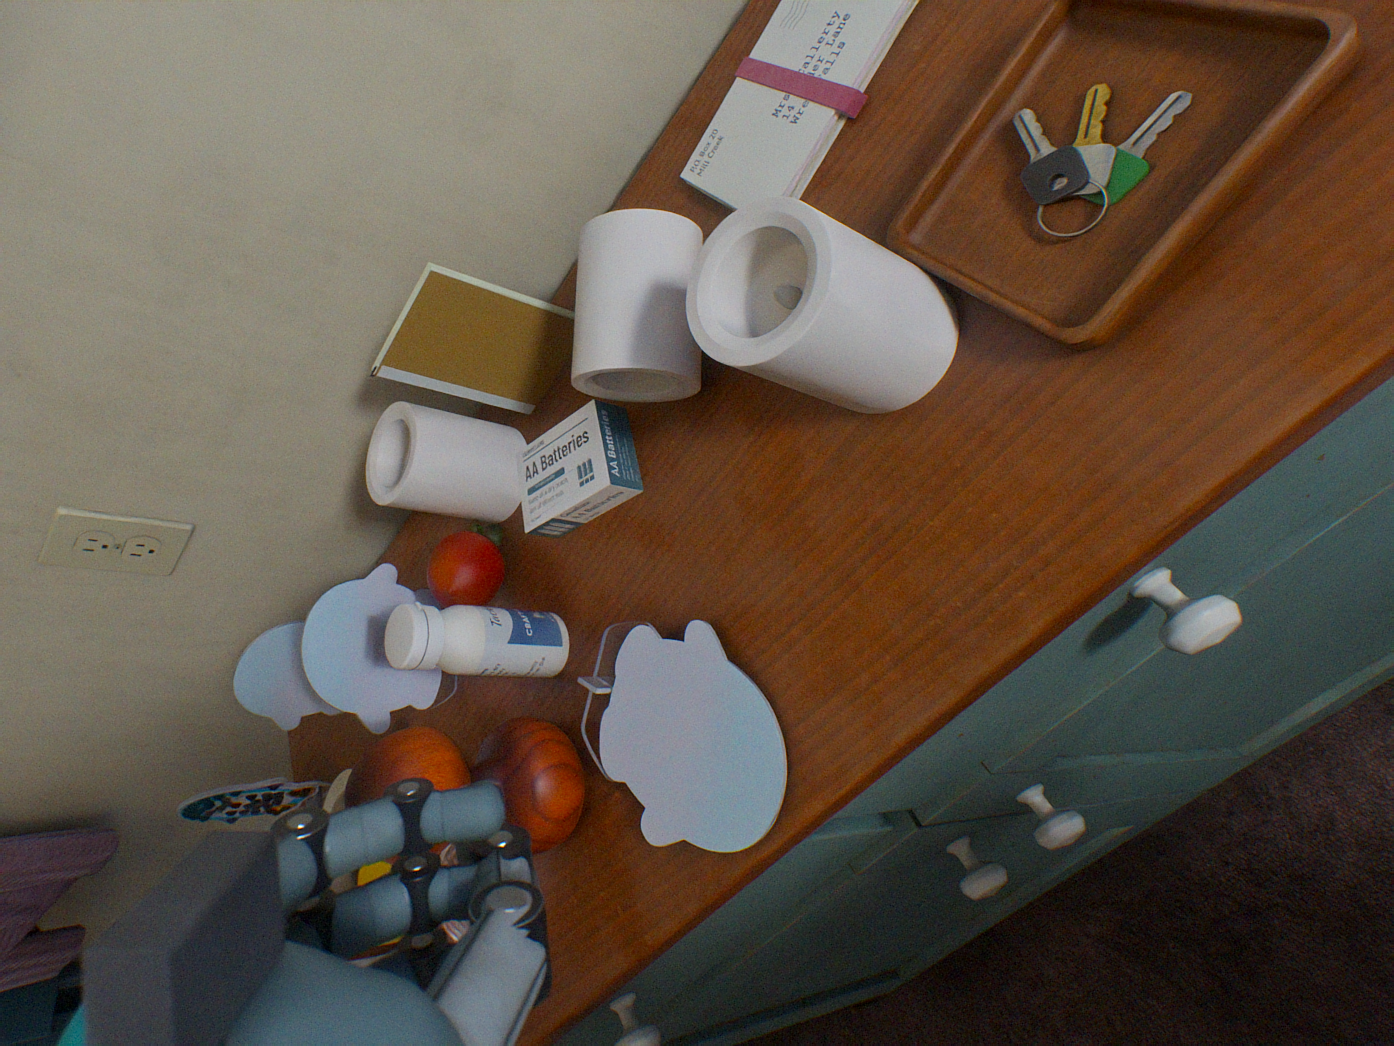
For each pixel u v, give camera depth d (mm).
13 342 555
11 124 473
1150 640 438
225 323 601
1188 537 358
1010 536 332
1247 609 439
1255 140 284
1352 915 764
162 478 670
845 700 370
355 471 738
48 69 462
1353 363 264
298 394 663
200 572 751
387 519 791
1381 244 266
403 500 573
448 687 630
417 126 557
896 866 554
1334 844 782
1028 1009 935
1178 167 313
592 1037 596
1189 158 311
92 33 459
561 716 519
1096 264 327
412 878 202
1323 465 355
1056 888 940
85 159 498
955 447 359
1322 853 787
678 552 475
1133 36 338
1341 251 273
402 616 482
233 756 957
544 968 176
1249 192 297
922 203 387
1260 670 579
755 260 378
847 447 403
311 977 134
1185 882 856
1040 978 933
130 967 112
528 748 473
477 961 165
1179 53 323
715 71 559
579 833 481
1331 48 274
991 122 375
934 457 366
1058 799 593
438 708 634
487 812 202
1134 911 882
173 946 113
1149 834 887
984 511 342
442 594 558
